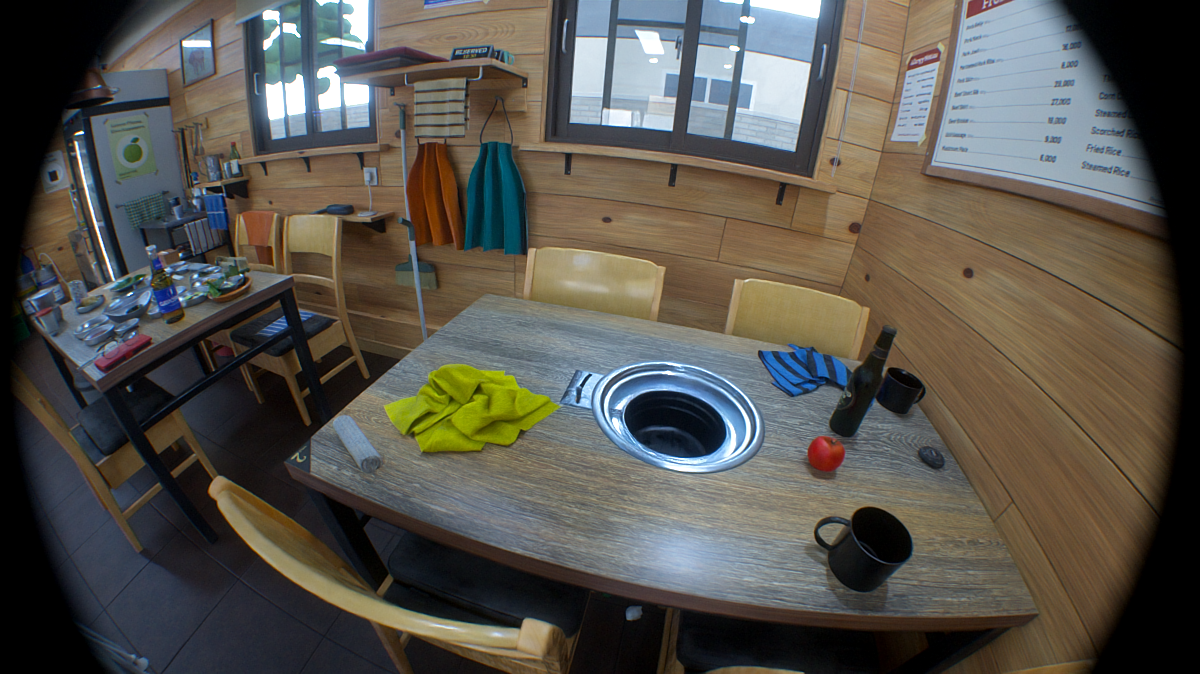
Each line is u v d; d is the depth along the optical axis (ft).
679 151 4.292
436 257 5.693
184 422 3.344
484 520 1.572
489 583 2.222
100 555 2.403
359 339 6.780
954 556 1.418
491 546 1.472
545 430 2.110
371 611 0.825
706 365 2.853
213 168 5.307
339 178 5.347
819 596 1.320
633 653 2.984
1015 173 1.646
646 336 3.176
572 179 4.685
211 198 5.340
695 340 3.190
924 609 1.208
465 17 3.841
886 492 1.812
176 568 2.710
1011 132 1.633
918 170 2.886
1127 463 0.850
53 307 2.399
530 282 3.827
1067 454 1.203
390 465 1.765
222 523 3.354
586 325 3.260
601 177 4.595
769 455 2.053
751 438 2.187
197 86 4.864
